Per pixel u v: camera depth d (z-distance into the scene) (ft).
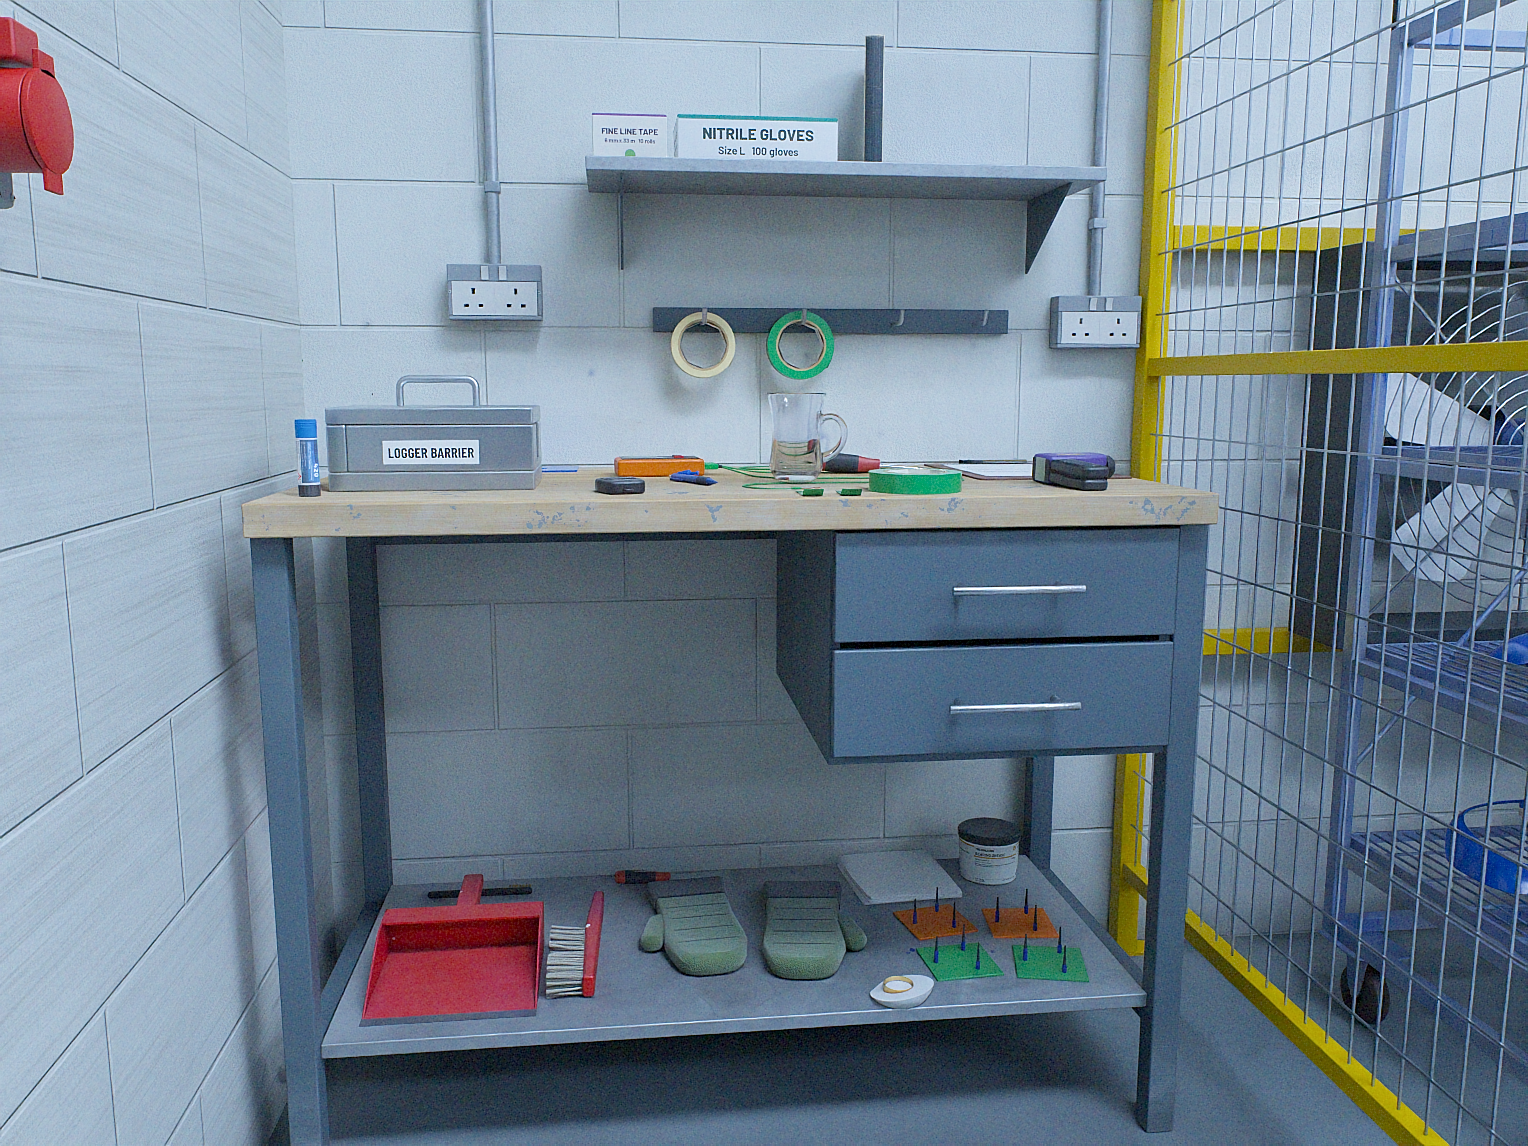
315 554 6.569
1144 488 5.307
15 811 3.285
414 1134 5.598
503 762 6.872
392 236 6.364
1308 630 6.927
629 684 6.890
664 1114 5.752
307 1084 5.081
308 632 6.435
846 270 6.675
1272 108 6.821
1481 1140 5.557
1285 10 6.744
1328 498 6.709
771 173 5.851
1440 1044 6.363
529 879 6.840
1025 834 7.204
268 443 5.757
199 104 4.874
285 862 4.924
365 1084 5.997
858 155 6.587
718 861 7.119
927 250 6.711
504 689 6.808
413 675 6.734
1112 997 5.547
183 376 4.634
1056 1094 5.915
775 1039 6.409
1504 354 4.077
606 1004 5.465
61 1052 3.527
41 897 3.423
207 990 4.772
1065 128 6.699
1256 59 6.767
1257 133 6.832
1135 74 6.699
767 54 6.448
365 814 6.624
